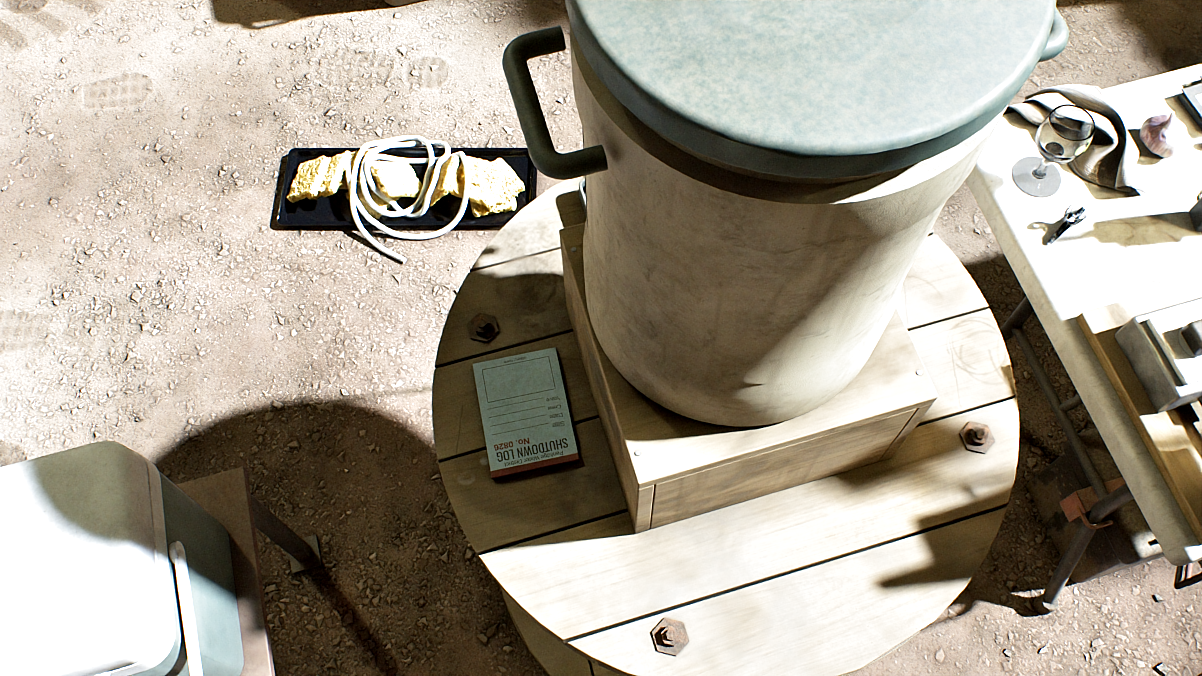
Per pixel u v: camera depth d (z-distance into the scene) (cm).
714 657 106.6
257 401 195.2
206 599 126.1
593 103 65.9
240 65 231.9
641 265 77.9
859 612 108.6
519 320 124.2
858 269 72.0
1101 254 123.3
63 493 110.6
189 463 189.7
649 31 59.6
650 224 71.6
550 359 121.0
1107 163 128.3
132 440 191.7
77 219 213.6
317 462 189.7
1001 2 60.5
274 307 204.2
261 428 192.8
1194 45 233.5
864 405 98.6
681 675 105.8
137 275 207.6
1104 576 179.9
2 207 215.0
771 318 76.9
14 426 193.1
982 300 125.2
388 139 220.8
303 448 190.9
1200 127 131.3
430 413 193.9
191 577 122.6
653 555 111.4
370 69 231.2
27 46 234.5
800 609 108.7
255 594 139.3
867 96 57.4
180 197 216.0
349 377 197.2
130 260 209.2
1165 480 110.4
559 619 108.4
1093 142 130.4
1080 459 157.6
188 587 116.6
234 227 212.6
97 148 221.7
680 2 60.2
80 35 236.0
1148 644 174.7
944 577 110.2
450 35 235.6
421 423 193.0
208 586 128.2
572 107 226.1
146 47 234.4
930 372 120.9
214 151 221.2
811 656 106.6
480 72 230.7
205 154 220.9
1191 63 231.2
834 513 113.4
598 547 111.8
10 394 196.1
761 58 58.3
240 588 139.6
